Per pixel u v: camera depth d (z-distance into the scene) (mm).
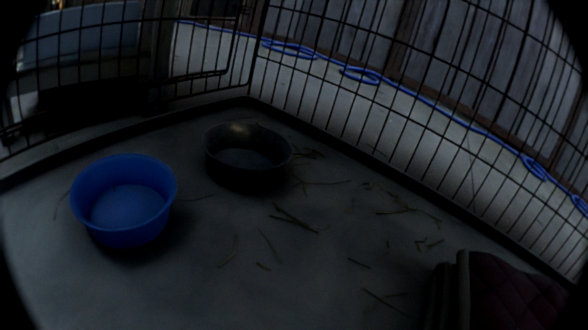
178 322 207
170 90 682
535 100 1087
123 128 400
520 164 1072
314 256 321
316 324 243
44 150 345
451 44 1284
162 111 530
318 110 793
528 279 233
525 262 384
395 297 289
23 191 243
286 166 471
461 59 1294
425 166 663
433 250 374
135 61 430
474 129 1235
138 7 419
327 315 255
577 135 982
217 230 317
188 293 237
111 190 310
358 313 263
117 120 492
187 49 1157
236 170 364
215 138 436
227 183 383
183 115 508
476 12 1113
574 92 884
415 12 1316
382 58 1608
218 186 384
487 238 427
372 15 1522
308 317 249
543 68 982
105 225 263
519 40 1017
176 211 323
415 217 436
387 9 1453
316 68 1335
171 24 428
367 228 386
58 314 155
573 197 929
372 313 266
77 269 205
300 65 1304
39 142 268
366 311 267
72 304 172
